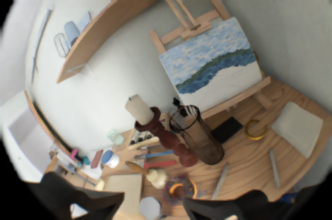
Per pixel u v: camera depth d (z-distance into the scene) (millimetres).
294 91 200
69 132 788
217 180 176
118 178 287
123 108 623
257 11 239
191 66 316
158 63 522
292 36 148
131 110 185
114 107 620
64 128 768
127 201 172
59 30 373
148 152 384
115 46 476
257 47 369
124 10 310
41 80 501
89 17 366
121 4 258
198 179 206
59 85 540
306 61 124
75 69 422
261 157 155
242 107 339
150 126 186
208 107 333
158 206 131
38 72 460
